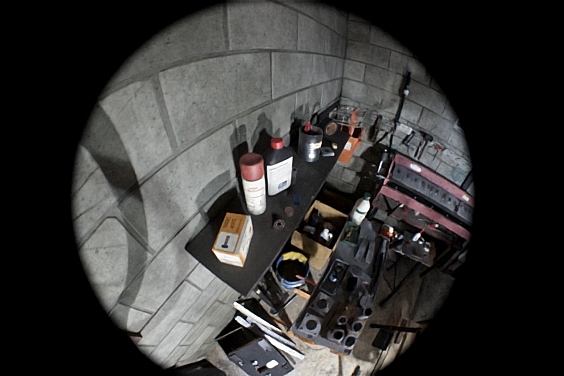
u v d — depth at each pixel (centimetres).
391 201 149.9
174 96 28.3
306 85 76.4
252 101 50.4
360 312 38.8
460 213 91.9
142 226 33.5
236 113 47.2
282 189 64.3
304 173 72.8
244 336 133.6
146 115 25.0
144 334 39.2
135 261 33.4
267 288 171.7
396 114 120.6
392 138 130.8
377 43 85.9
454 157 100.3
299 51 57.7
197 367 88.0
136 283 34.6
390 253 189.1
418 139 118.7
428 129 106.8
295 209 60.1
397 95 108.5
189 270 55.8
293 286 150.9
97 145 18.2
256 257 48.5
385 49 85.8
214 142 45.3
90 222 20.5
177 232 45.9
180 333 61.9
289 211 57.2
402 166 119.2
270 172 55.4
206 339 95.5
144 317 38.7
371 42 88.2
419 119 108.0
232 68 36.9
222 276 44.3
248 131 56.1
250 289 42.1
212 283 74.5
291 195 64.5
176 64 24.6
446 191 99.6
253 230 54.7
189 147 39.0
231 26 27.9
